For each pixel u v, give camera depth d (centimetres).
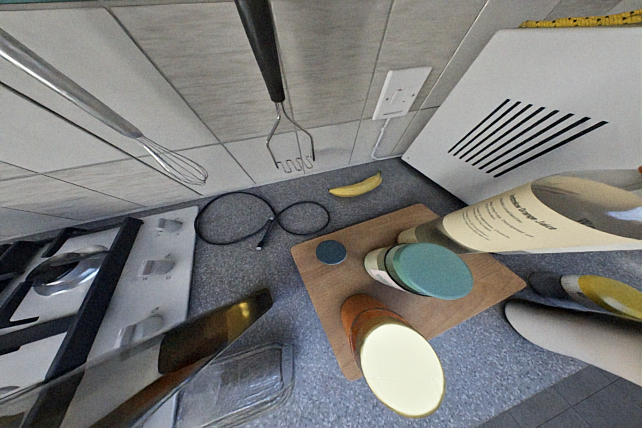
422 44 20.0
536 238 9.2
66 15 11.6
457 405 15.4
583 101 15.4
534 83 17.5
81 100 12.8
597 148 15.7
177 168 27.2
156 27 13.2
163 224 28.1
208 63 16.1
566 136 17.1
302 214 31.9
